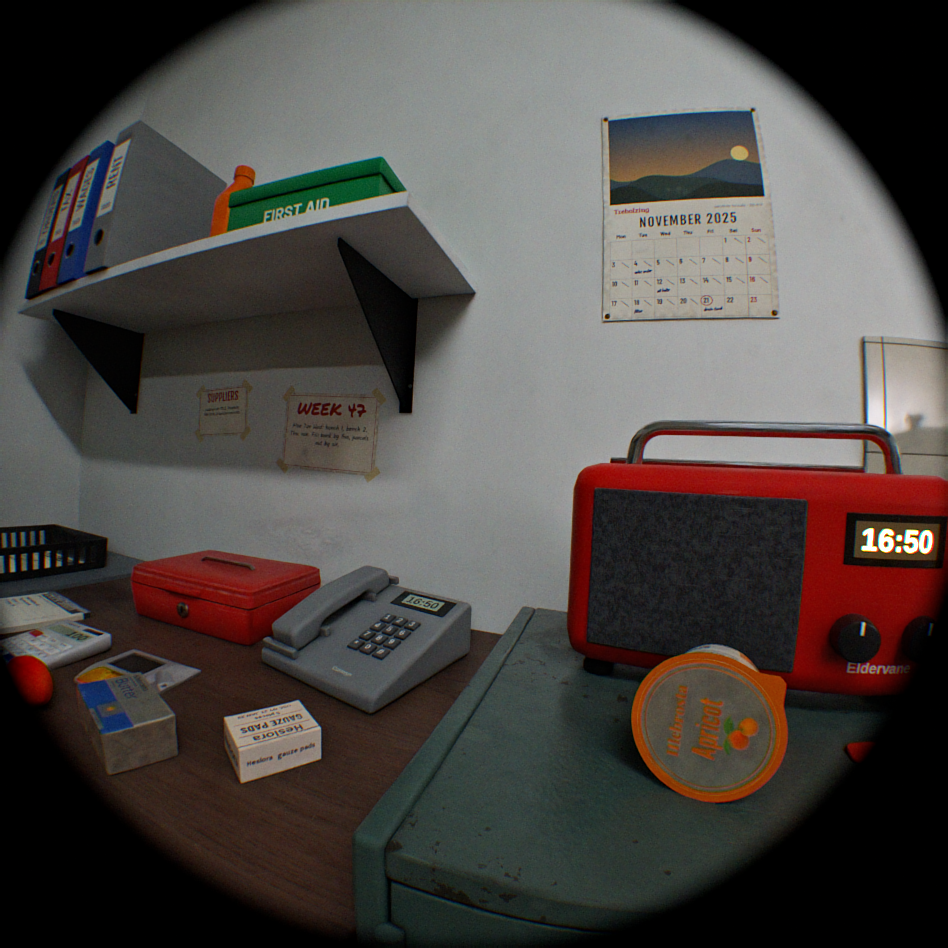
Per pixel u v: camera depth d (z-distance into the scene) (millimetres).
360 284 605
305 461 825
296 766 334
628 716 250
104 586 734
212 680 460
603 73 666
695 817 163
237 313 865
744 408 587
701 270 608
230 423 894
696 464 338
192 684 445
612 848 149
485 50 740
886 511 226
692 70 616
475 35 749
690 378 613
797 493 250
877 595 225
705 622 266
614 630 290
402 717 425
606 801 177
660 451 623
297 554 825
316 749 345
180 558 682
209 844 237
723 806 168
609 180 656
